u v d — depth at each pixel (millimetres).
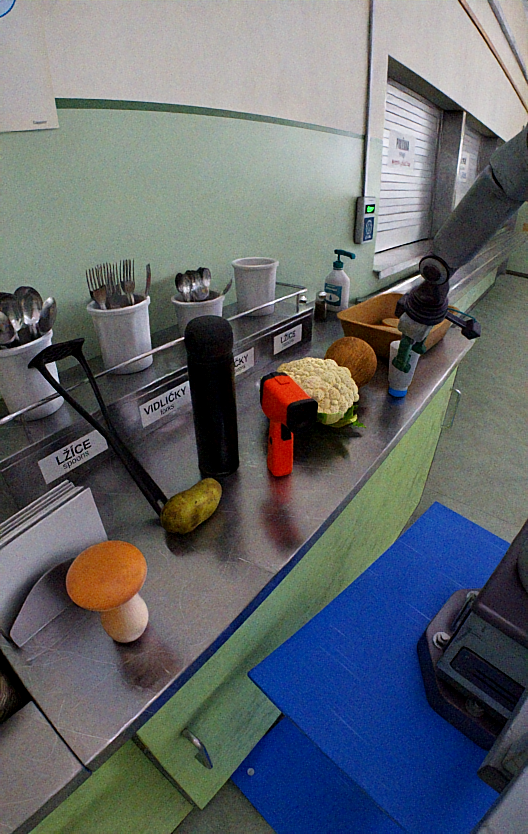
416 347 730
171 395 747
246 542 523
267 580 473
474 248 454
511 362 2935
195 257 928
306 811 809
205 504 530
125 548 372
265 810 815
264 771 895
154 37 620
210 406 561
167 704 406
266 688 490
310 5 863
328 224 1320
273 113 932
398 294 1190
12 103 503
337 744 425
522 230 5305
